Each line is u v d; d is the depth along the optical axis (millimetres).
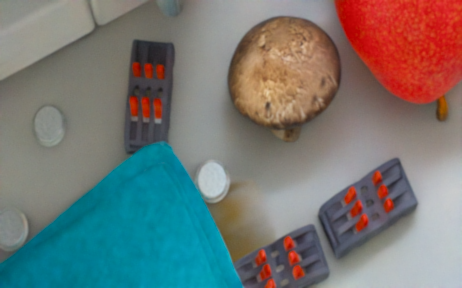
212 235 538
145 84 546
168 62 547
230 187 549
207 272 533
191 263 536
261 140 554
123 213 543
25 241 545
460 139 552
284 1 567
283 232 545
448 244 542
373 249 543
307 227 531
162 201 541
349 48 562
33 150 555
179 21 567
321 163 551
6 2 515
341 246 530
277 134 545
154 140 543
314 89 523
